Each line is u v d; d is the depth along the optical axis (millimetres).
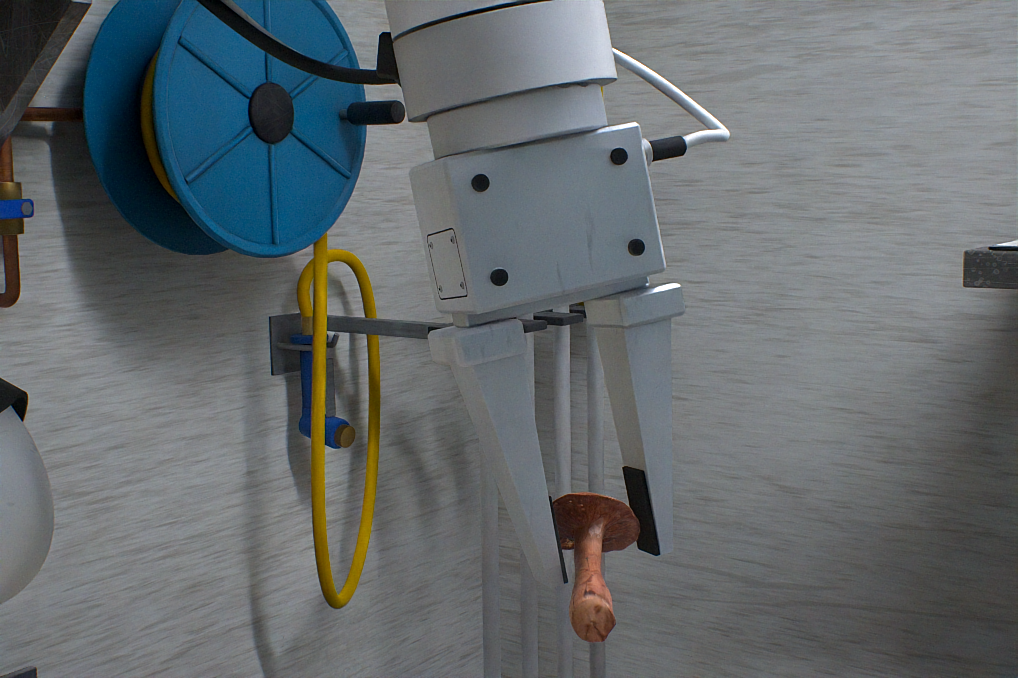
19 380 1560
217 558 1820
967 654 1852
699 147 1994
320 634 1991
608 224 484
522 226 473
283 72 1598
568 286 480
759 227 1954
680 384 2057
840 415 1917
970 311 1797
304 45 1623
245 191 1562
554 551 495
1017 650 1813
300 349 1849
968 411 1813
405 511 2128
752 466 2004
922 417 1850
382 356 2062
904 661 1905
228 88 1532
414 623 2164
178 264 1735
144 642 1730
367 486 1957
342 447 2003
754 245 1962
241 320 1827
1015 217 1750
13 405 562
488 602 1850
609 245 484
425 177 486
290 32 1603
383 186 2039
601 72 472
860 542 1922
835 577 1950
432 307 2150
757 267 1963
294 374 1914
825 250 1901
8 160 1482
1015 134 1738
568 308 1948
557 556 495
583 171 480
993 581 1820
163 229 1616
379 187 2032
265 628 1900
